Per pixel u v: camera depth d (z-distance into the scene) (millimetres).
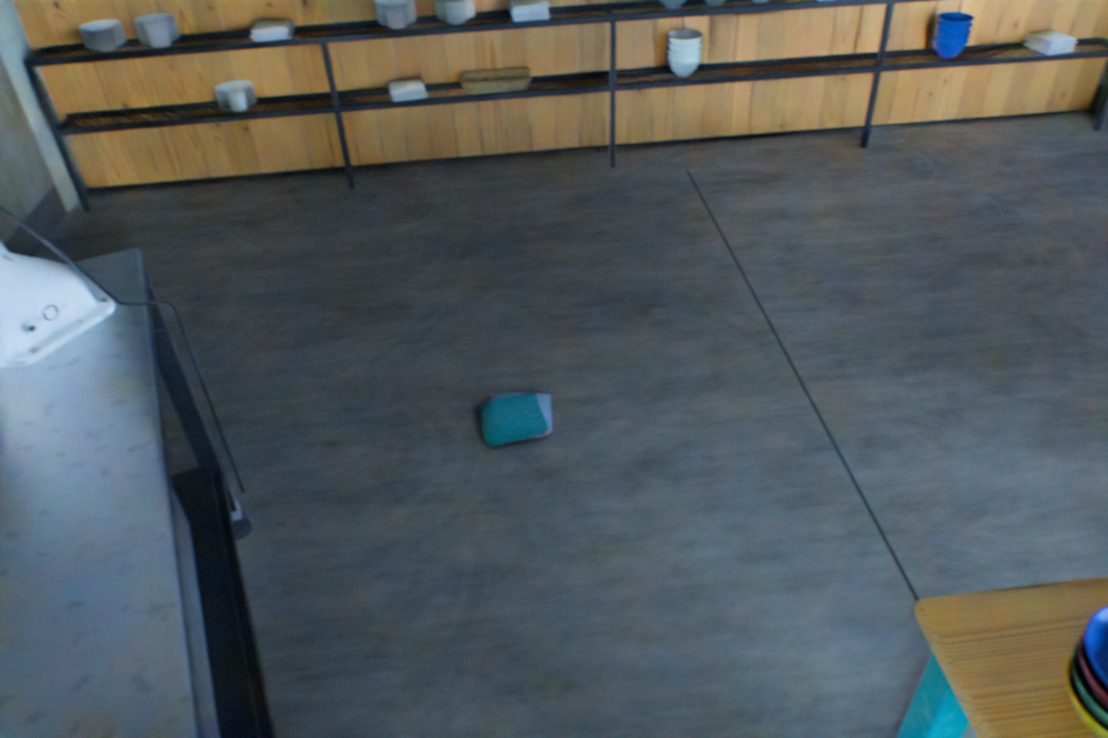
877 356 2191
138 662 760
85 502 923
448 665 1526
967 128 3328
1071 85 3314
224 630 1346
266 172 3224
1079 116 3383
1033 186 2913
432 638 1573
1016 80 3281
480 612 1615
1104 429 1937
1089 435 1923
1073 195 2849
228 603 1388
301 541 1775
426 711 1456
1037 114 3407
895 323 2303
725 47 3097
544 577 1674
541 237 2768
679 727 1413
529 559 1712
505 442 1976
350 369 2244
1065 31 3177
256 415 2109
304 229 2885
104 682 744
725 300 2428
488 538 1760
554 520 1792
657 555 1706
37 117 2913
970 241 2634
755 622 1570
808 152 3206
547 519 1795
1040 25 3154
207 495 1589
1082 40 3182
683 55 2948
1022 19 3133
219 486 1623
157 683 742
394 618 1612
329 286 2582
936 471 1856
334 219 2934
